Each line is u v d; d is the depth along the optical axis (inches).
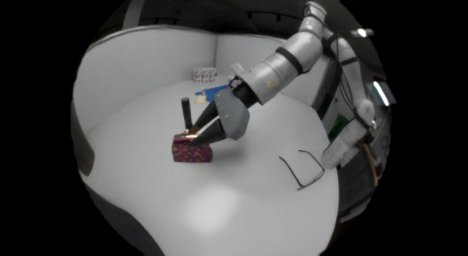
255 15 51.87
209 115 8.62
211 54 40.92
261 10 40.45
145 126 13.06
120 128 10.91
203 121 8.86
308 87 29.96
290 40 4.97
